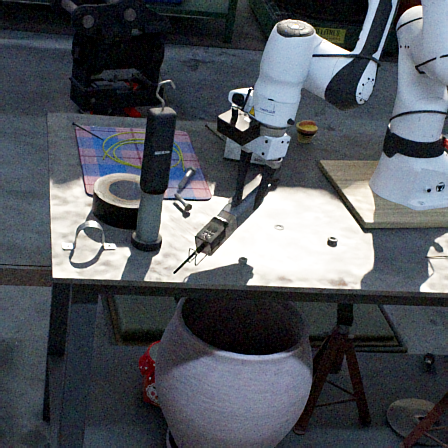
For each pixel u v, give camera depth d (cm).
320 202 232.3
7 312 327.5
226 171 239.0
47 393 282.7
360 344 325.4
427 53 215.6
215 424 226.9
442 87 228.6
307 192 235.6
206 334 254.6
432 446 265.8
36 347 314.4
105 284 194.3
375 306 341.0
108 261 199.2
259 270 204.0
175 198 223.7
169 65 526.6
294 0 576.5
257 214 223.4
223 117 194.0
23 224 374.5
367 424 270.0
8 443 277.3
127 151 239.8
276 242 214.3
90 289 199.1
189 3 563.8
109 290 200.4
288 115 196.4
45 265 353.5
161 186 199.3
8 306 330.4
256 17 611.0
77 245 202.6
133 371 275.4
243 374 223.0
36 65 502.6
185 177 229.3
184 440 236.6
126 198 219.0
